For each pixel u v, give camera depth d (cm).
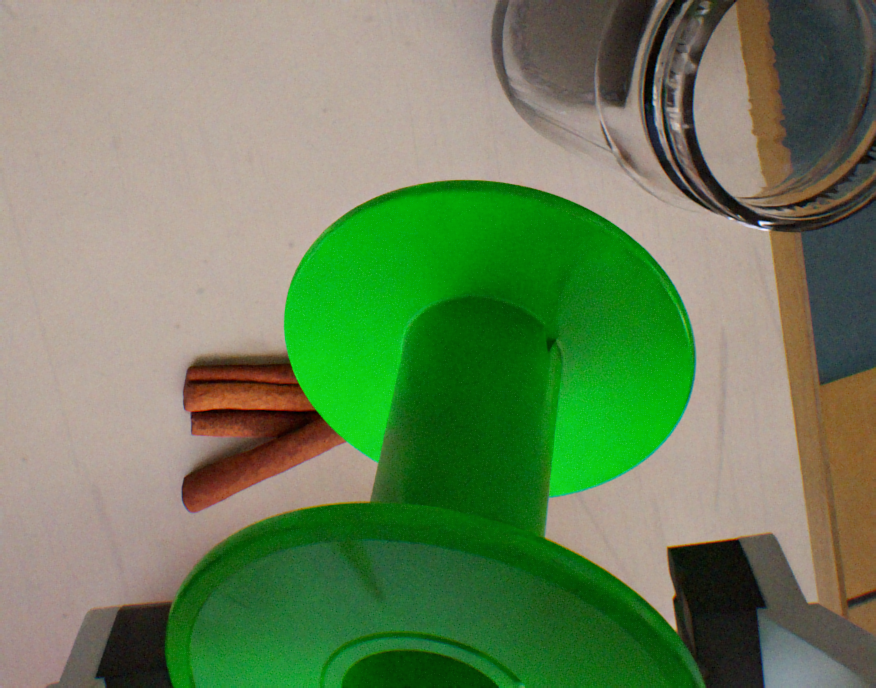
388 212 20.1
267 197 39.5
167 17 37.7
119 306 39.0
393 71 39.7
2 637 40.2
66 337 38.8
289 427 40.4
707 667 16.1
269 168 39.3
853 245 79.6
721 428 45.1
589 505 44.4
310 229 40.0
